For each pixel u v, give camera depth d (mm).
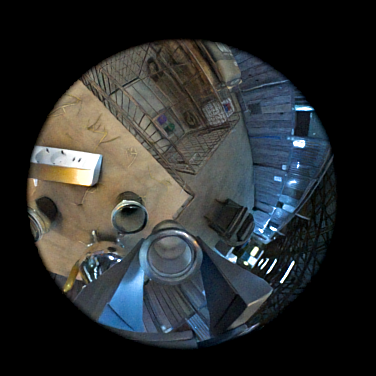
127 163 241
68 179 120
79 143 144
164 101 804
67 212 164
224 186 2030
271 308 2084
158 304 1134
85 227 208
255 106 1284
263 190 3363
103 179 214
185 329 800
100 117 151
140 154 253
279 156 1787
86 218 206
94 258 135
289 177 1849
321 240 1794
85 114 124
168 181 336
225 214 1648
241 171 2351
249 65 602
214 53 232
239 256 5510
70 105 88
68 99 77
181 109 948
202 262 74
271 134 1537
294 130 1008
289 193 3148
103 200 229
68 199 161
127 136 214
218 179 1812
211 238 2598
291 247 5071
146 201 314
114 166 222
